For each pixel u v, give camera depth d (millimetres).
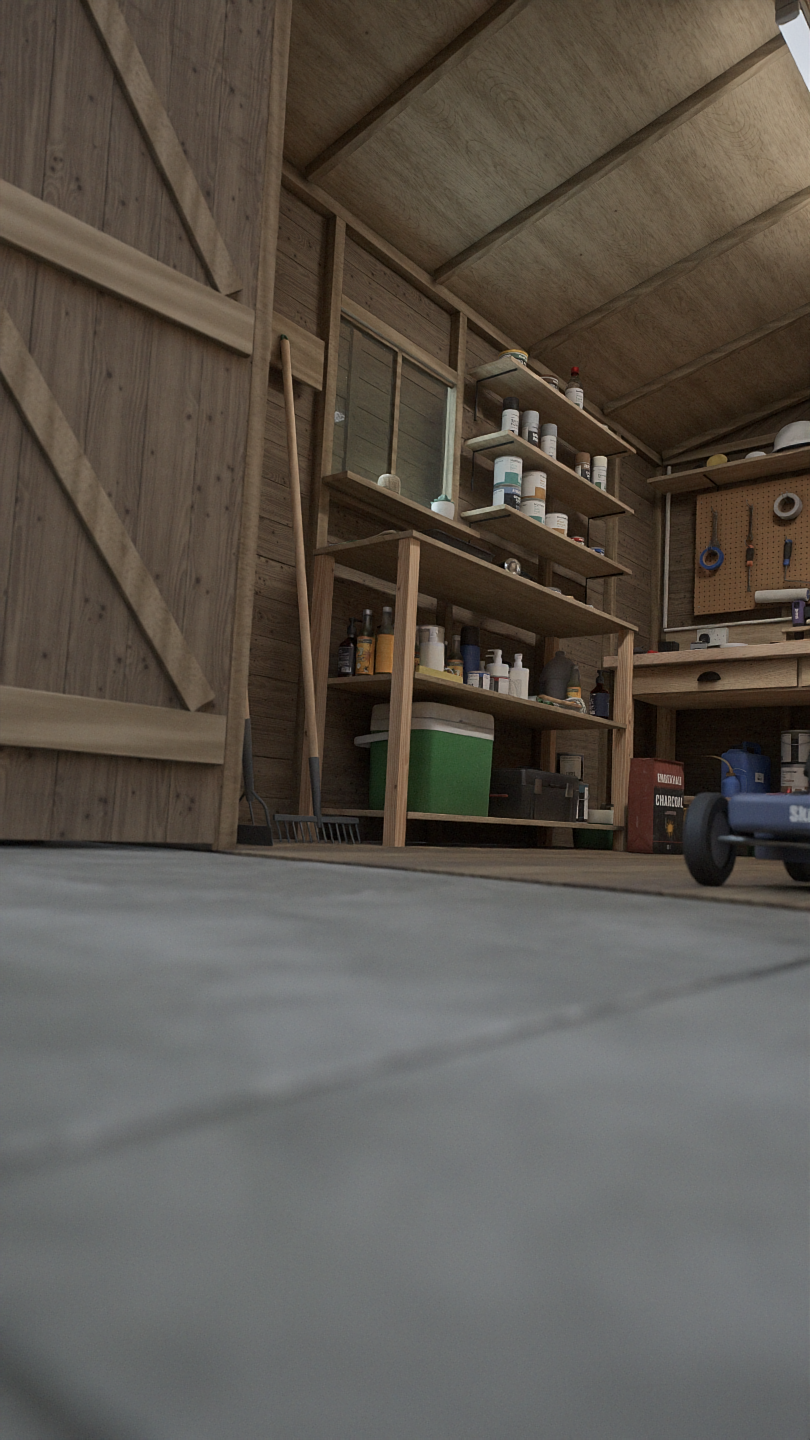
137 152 1695
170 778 1689
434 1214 184
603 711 3648
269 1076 274
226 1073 275
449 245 3344
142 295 1666
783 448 4369
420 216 3199
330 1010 371
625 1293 158
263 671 2827
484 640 3742
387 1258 165
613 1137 236
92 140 1635
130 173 1683
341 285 3078
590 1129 241
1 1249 162
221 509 1787
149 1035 315
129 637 1642
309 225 3036
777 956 636
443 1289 155
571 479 3878
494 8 2527
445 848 2715
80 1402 125
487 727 3079
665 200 3267
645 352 4098
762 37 2725
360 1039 325
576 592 4332
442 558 2900
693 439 4859
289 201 2970
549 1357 138
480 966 506
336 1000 391
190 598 1731
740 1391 133
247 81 1873
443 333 3583
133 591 1631
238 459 1819
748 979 510
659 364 4198
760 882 1637
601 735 4452
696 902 1097
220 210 1815
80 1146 217
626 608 4724
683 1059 321
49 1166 200
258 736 2804
